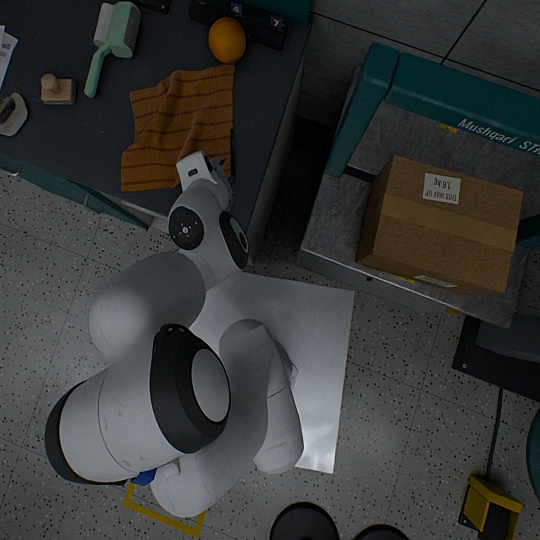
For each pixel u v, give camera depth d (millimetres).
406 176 977
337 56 1242
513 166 1175
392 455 1859
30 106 1104
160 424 357
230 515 1855
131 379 381
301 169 1989
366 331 1912
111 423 373
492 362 1796
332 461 1022
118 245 1980
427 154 1185
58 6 1128
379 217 973
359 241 1162
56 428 406
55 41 1119
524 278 1914
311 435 1029
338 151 1005
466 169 1178
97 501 1876
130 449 371
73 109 1100
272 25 1052
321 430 1030
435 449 1856
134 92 1095
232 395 552
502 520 1696
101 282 1967
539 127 674
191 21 1113
